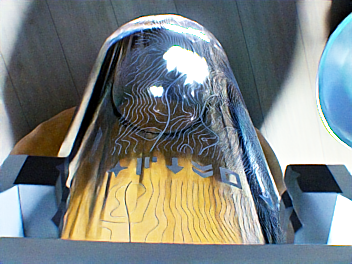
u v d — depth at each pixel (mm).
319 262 78
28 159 124
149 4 364
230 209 127
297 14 379
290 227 125
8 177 116
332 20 384
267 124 405
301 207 117
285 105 402
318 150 418
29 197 115
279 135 410
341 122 400
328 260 78
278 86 396
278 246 83
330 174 124
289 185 128
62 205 127
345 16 384
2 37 358
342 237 116
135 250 80
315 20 382
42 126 317
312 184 119
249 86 393
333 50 381
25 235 119
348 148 421
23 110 378
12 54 363
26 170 119
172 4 366
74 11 359
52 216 117
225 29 376
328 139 416
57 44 365
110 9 362
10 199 112
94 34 366
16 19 356
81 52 369
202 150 144
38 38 362
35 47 364
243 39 380
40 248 79
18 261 75
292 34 384
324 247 83
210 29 375
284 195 135
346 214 114
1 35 358
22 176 117
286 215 131
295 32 383
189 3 367
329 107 394
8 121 379
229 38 379
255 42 382
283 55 388
